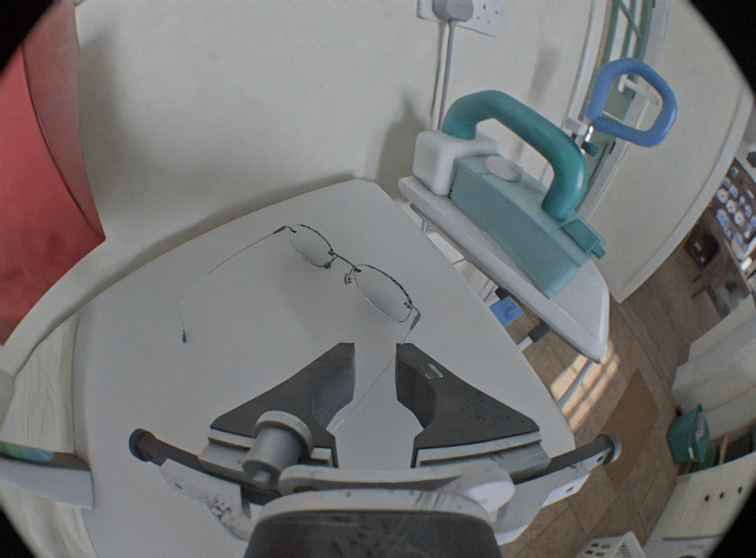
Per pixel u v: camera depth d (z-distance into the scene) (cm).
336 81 21.0
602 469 62.8
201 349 15.4
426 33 18.6
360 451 12.2
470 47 21.4
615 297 119.0
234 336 16.2
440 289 18.5
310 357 15.5
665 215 66.7
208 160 21.2
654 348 94.5
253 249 21.1
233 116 19.0
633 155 72.6
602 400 83.8
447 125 20.5
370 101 24.7
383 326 16.8
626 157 77.9
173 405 12.8
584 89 30.6
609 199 102.5
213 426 6.0
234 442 5.7
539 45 21.7
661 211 68.6
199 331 16.3
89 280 19.6
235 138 21.1
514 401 13.4
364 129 27.7
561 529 50.6
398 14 15.8
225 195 25.6
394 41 18.8
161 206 21.4
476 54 22.5
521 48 22.2
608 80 15.4
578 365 96.9
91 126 9.2
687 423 43.5
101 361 13.7
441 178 22.1
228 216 28.0
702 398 43.8
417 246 21.0
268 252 20.8
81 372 12.5
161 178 19.1
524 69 26.0
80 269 17.6
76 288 18.4
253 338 16.1
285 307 17.6
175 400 13.0
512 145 40.9
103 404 11.4
